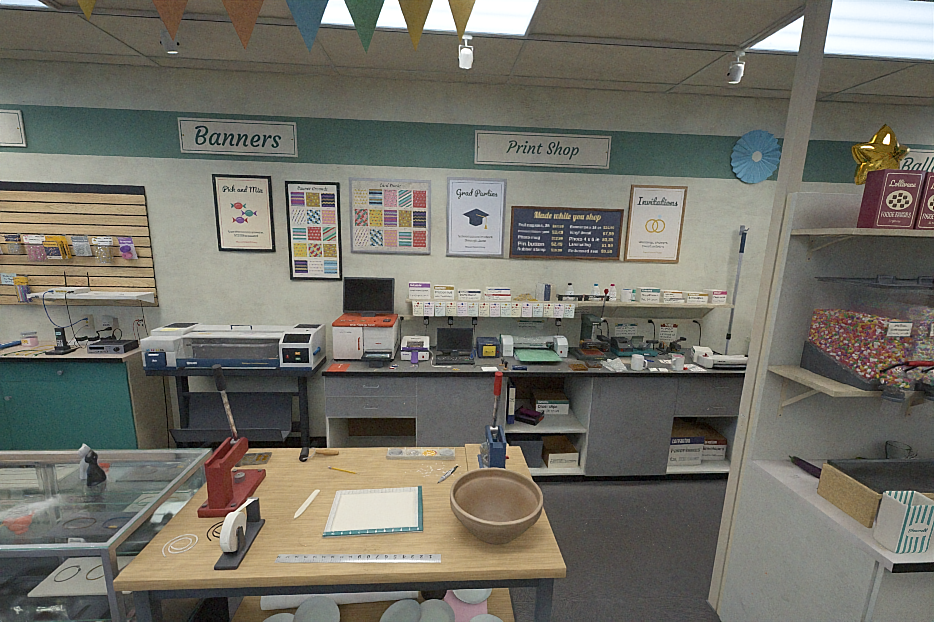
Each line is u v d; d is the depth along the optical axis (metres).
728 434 3.286
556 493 2.971
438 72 2.850
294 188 3.098
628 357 3.230
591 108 3.130
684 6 1.989
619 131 3.176
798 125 1.616
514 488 1.373
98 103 2.913
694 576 2.266
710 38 2.295
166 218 3.090
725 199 3.331
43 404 2.886
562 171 3.207
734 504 1.938
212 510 1.309
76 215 3.026
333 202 3.135
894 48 2.312
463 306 3.107
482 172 3.170
